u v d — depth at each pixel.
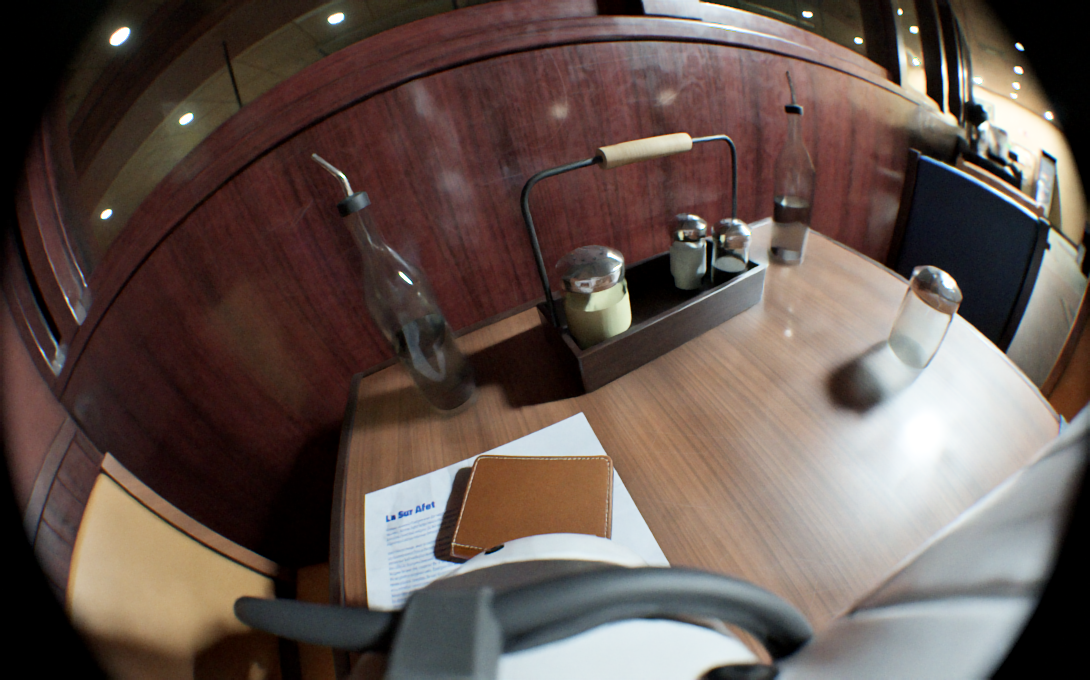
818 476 0.166
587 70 0.338
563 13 0.301
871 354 0.219
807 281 0.325
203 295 0.306
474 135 0.351
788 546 0.141
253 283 0.337
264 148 0.252
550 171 0.216
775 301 0.313
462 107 0.326
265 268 0.335
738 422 0.222
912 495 0.118
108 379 0.241
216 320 0.333
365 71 0.254
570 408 0.276
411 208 0.375
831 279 0.316
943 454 0.120
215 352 0.353
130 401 0.289
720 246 0.287
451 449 0.269
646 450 0.227
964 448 0.109
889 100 0.478
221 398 0.393
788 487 0.170
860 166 0.590
